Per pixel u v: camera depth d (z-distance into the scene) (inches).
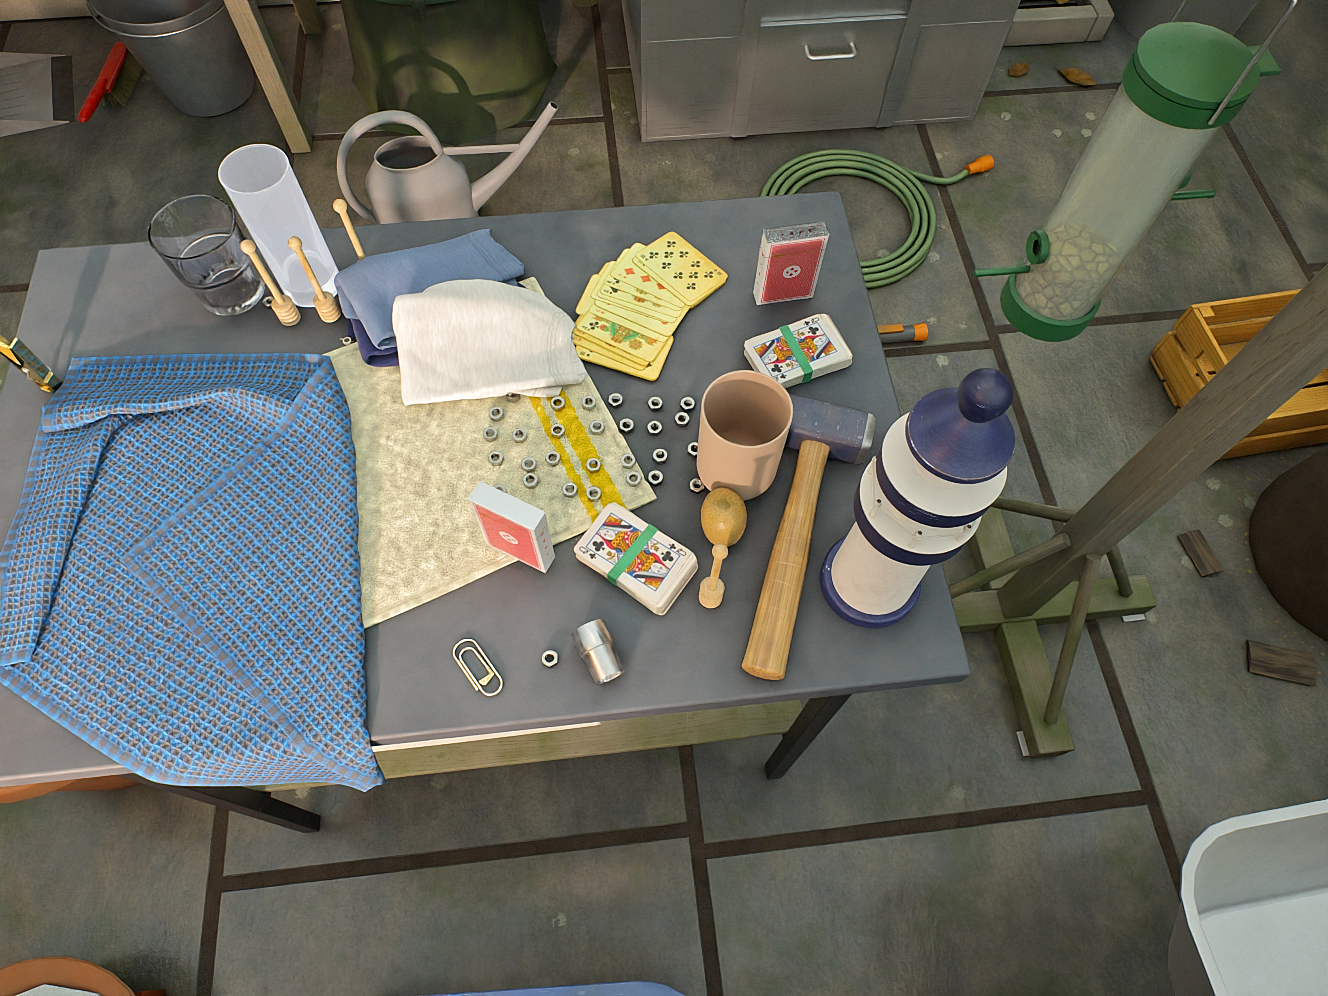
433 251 35.25
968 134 82.76
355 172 79.28
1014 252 76.36
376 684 28.60
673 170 80.03
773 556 29.84
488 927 52.30
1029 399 69.60
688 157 80.79
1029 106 84.60
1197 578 63.02
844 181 79.76
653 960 51.67
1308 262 76.44
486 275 34.72
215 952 51.48
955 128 83.09
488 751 47.72
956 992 51.18
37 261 36.16
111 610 29.29
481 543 30.69
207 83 78.67
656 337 34.56
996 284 74.74
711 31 72.22
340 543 29.98
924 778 56.54
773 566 29.60
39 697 28.14
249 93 83.07
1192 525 64.90
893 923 52.75
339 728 27.66
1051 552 50.51
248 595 29.51
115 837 54.16
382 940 51.89
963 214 78.24
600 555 29.97
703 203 38.18
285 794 55.45
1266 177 80.92
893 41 74.40
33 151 79.82
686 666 29.04
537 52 82.01
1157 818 55.74
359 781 28.41
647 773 56.38
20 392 33.33
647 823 55.04
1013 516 64.99
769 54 74.18
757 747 57.24
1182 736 57.98
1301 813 32.21
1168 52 21.05
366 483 31.66
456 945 51.84
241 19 68.45
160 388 32.93
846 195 79.00
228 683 28.27
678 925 52.52
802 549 29.82
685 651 29.27
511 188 78.73
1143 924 52.93
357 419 32.85
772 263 33.62
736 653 29.26
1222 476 66.79
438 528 30.92
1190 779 56.76
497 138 81.48
